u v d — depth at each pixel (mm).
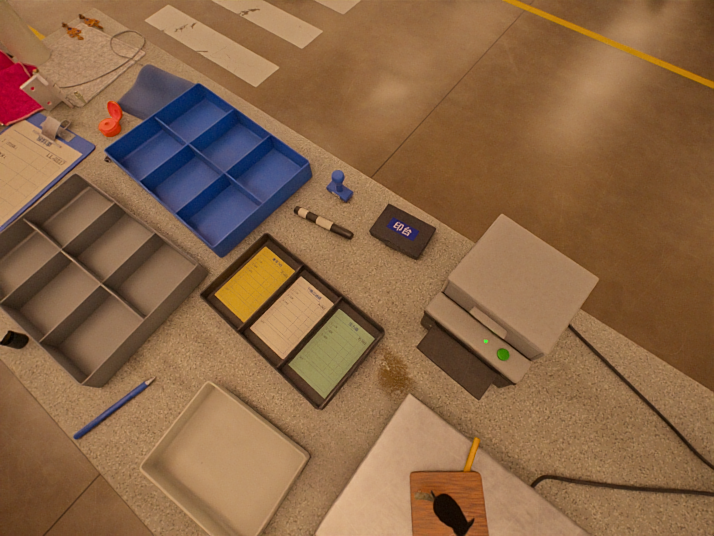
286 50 2318
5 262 752
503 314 541
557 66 2222
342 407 634
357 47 2318
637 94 2121
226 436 615
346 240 763
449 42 2323
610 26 2360
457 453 507
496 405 631
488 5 2464
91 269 742
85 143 875
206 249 760
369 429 620
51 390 654
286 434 619
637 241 1745
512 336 553
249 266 738
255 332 684
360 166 1947
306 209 795
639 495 576
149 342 685
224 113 904
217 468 597
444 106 2107
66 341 684
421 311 700
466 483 479
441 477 486
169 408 638
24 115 907
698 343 1551
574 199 1844
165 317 695
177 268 740
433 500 427
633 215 1802
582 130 2020
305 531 564
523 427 617
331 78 2212
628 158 1940
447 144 1996
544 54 2266
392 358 666
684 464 592
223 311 702
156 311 664
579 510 569
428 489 481
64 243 767
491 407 630
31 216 757
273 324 689
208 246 734
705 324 1582
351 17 2437
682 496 575
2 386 1528
